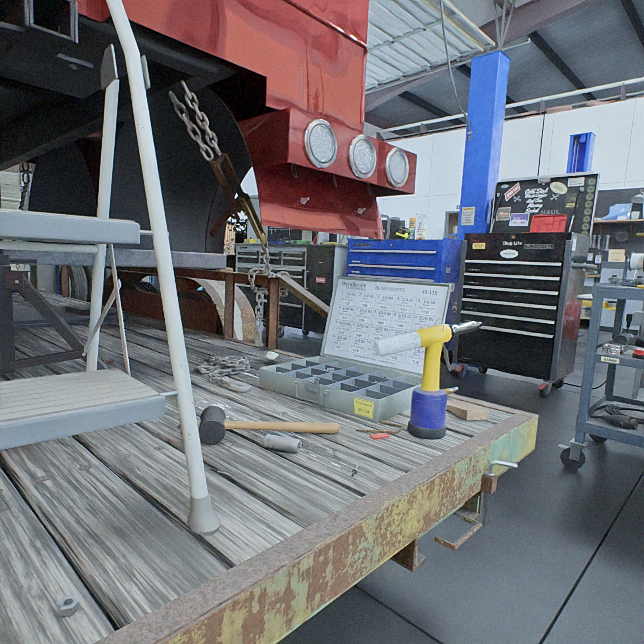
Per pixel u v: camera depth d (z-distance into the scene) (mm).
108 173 863
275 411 1248
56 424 569
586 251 3410
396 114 11644
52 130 2188
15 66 1054
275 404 1308
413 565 889
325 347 1708
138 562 614
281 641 1098
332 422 1183
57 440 993
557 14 7173
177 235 2540
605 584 1353
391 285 1577
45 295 4065
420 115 11816
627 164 7481
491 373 4027
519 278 3356
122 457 923
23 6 853
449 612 1215
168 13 1043
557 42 8916
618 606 1266
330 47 1416
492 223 3967
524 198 3795
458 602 1253
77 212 3276
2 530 669
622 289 1946
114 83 809
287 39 1294
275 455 968
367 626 1156
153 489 806
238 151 2409
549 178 3629
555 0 7247
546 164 8328
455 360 3746
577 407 3125
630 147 7437
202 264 2596
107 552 631
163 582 578
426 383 1106
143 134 773
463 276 3651
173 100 1427
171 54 1143
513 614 1219
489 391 3431
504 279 3432
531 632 1161
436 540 947
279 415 1218
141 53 1137
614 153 7595
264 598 583
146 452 954
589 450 2374
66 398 624
